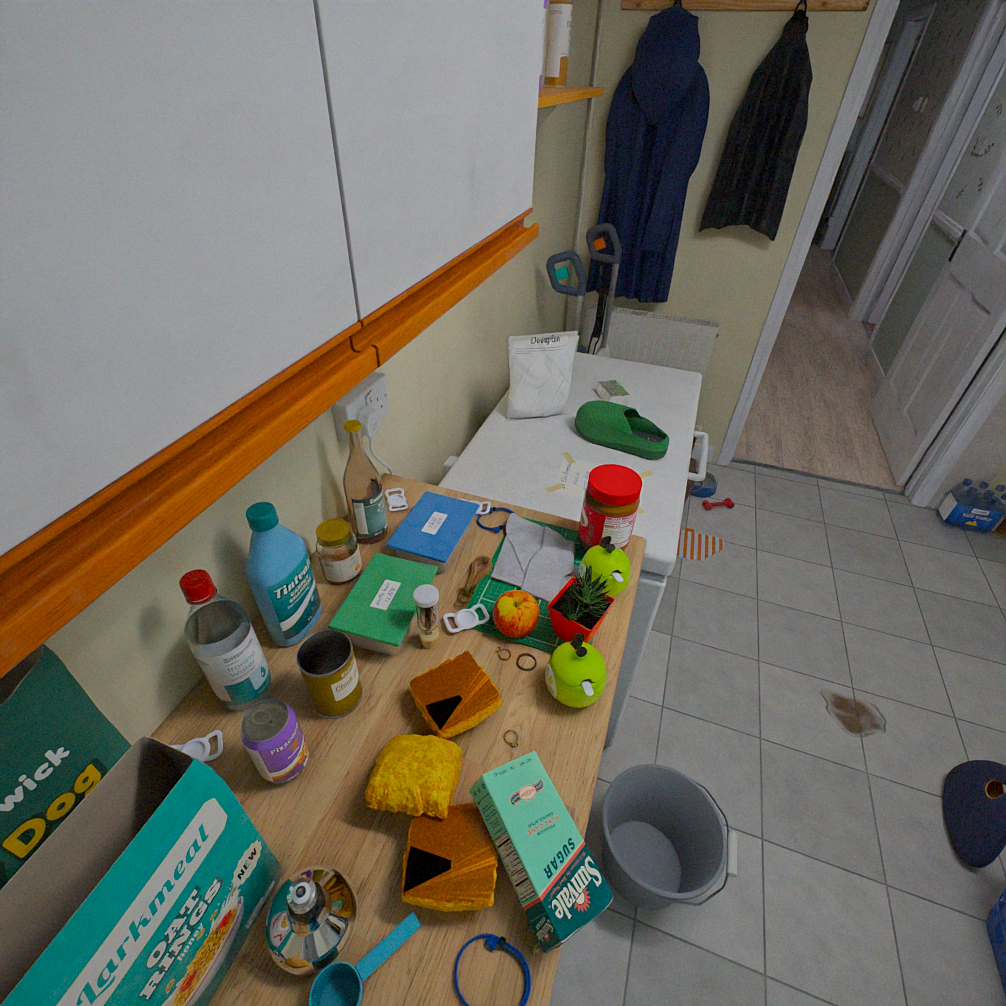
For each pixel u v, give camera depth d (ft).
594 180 7.591
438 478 5.181
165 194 0.843
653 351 8.399
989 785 4.894
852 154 19.340
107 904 1.259
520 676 2.751
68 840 1.363
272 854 1.948
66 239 0.727
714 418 9.040
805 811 5.077
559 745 2.479
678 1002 4.025
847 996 4.071
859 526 8.256
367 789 2.137
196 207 0.899
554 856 1.958
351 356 1.467
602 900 1.928
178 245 0.885
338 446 3.396
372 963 1.787
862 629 6.740
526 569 3.283
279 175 1.053
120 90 0.747
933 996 4.082
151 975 1.461
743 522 8.268
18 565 0.801
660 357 8.416
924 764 5.446
